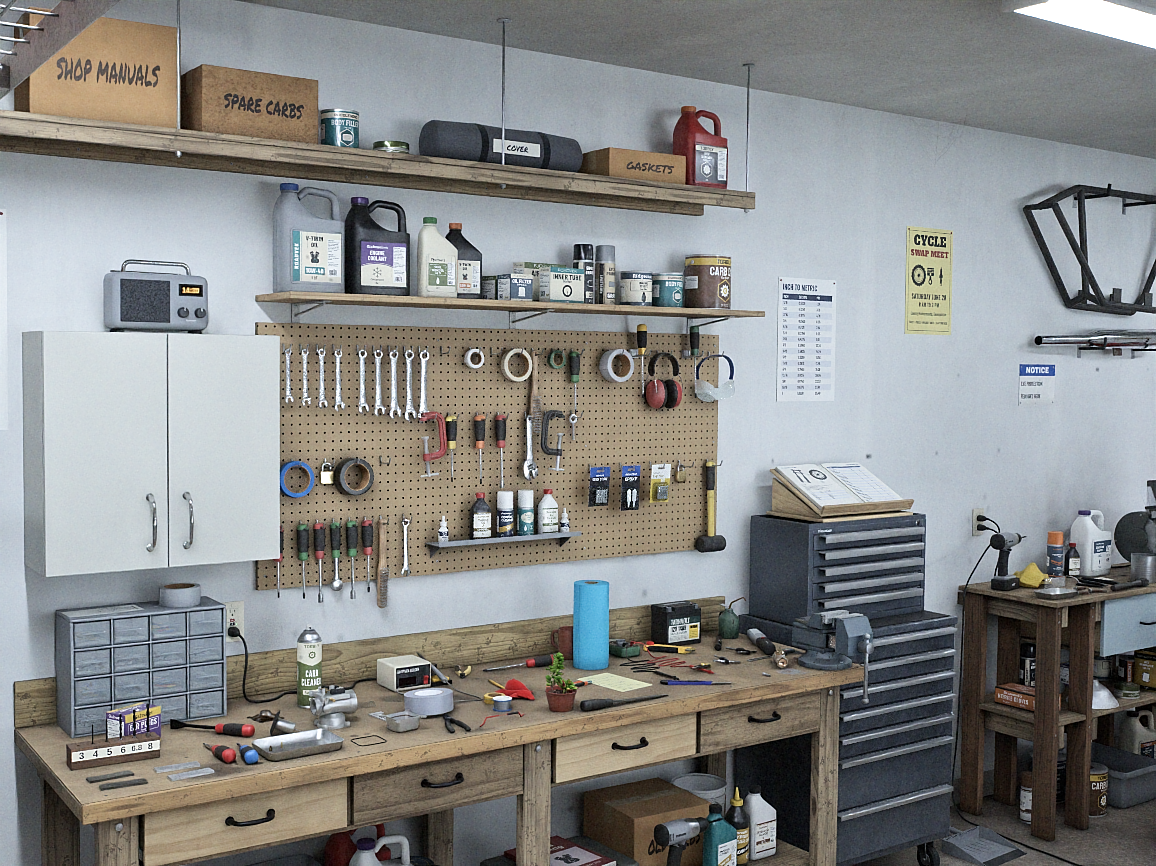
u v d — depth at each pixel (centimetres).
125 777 294.5
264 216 366.1
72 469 316.2
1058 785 550.6
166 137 322.0
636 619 445.0
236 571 365.9
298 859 368.5
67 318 337.1
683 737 377.0
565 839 405.0
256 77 339.1
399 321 391.4
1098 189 566.4
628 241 438.7
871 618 464.3
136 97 321.3
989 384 549.5
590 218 429.5
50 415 312.8
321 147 345.3
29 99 308.1
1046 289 568.9
